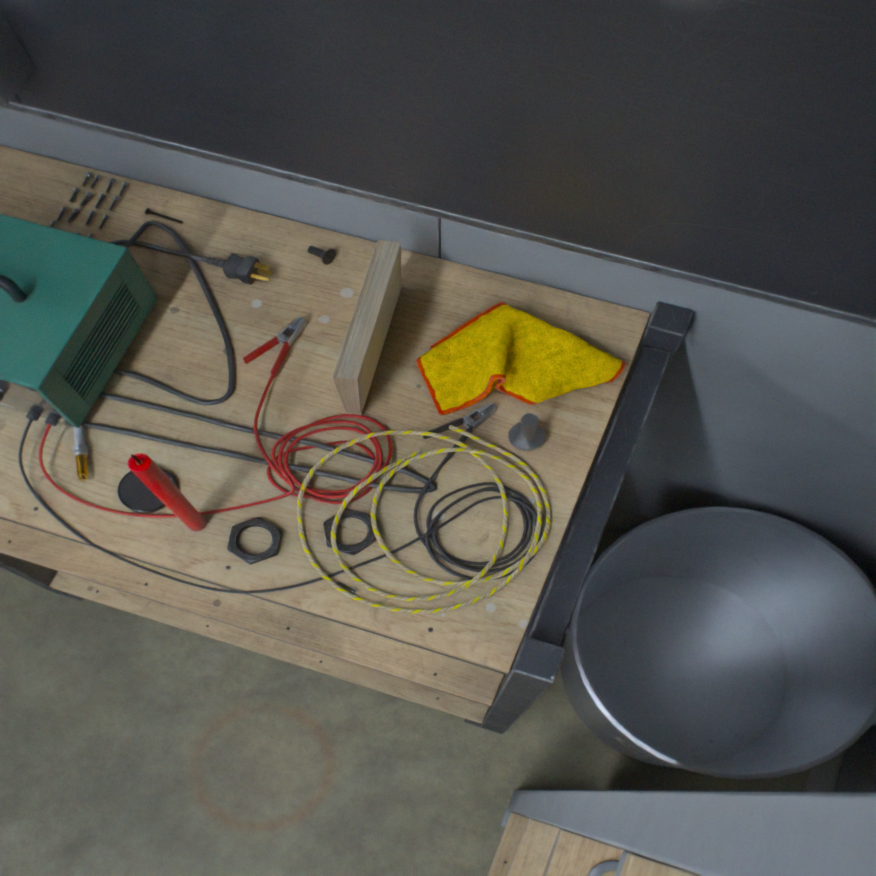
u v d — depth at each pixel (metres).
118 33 0.966
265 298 1.163
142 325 1.151
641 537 1.622
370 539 1.042
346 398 1.060
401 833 1.787
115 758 1.841
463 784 1.817
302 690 1.884
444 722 1.859
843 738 1.466
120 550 1.049
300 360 1.131
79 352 1.031
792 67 0.751
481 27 0.810
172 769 1.833
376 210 1.127
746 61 0.759
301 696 1.880
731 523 1.627
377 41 0.864
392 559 1.036
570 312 1.151
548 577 1.473
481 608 1.022
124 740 1.853
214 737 1.853
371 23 0.845
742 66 0.765
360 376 1.024
